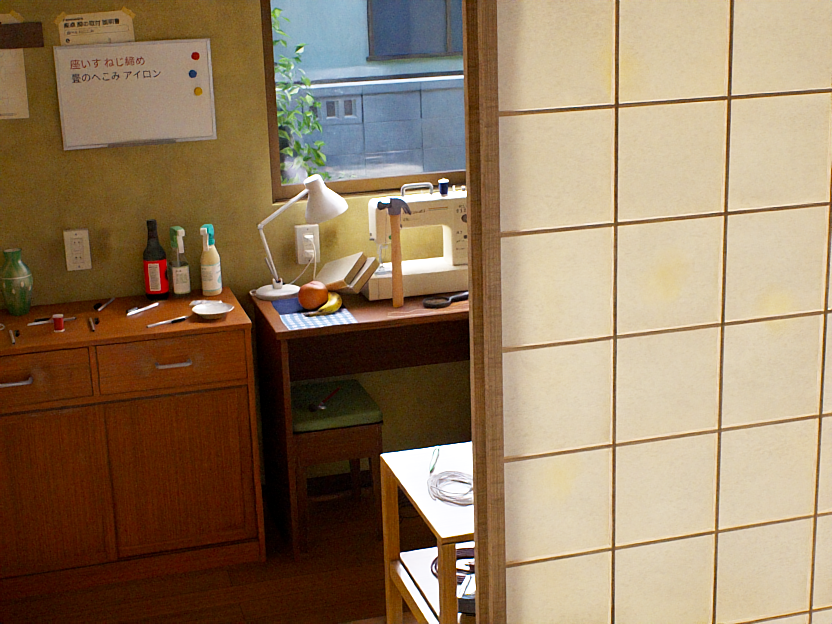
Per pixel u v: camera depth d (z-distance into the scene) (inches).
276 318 156.93
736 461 102.54
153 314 157.31
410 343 175.34
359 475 175.27
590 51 91.13
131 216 163.71
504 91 90.15
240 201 166.95
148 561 156.84
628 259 95.79
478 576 99.68
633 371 98.14
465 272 164.56
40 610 151.00
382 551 162.44
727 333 99.53
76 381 149.27
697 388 99.99
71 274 163.45
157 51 159.40
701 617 105.23
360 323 154.24
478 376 95.63
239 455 157.94
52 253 162.21
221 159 165.02
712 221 96.89
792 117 96.59
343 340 172.68
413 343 175.45
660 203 95.39
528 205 92.65
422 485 111.09
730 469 102.57
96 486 153.31
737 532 104.18
